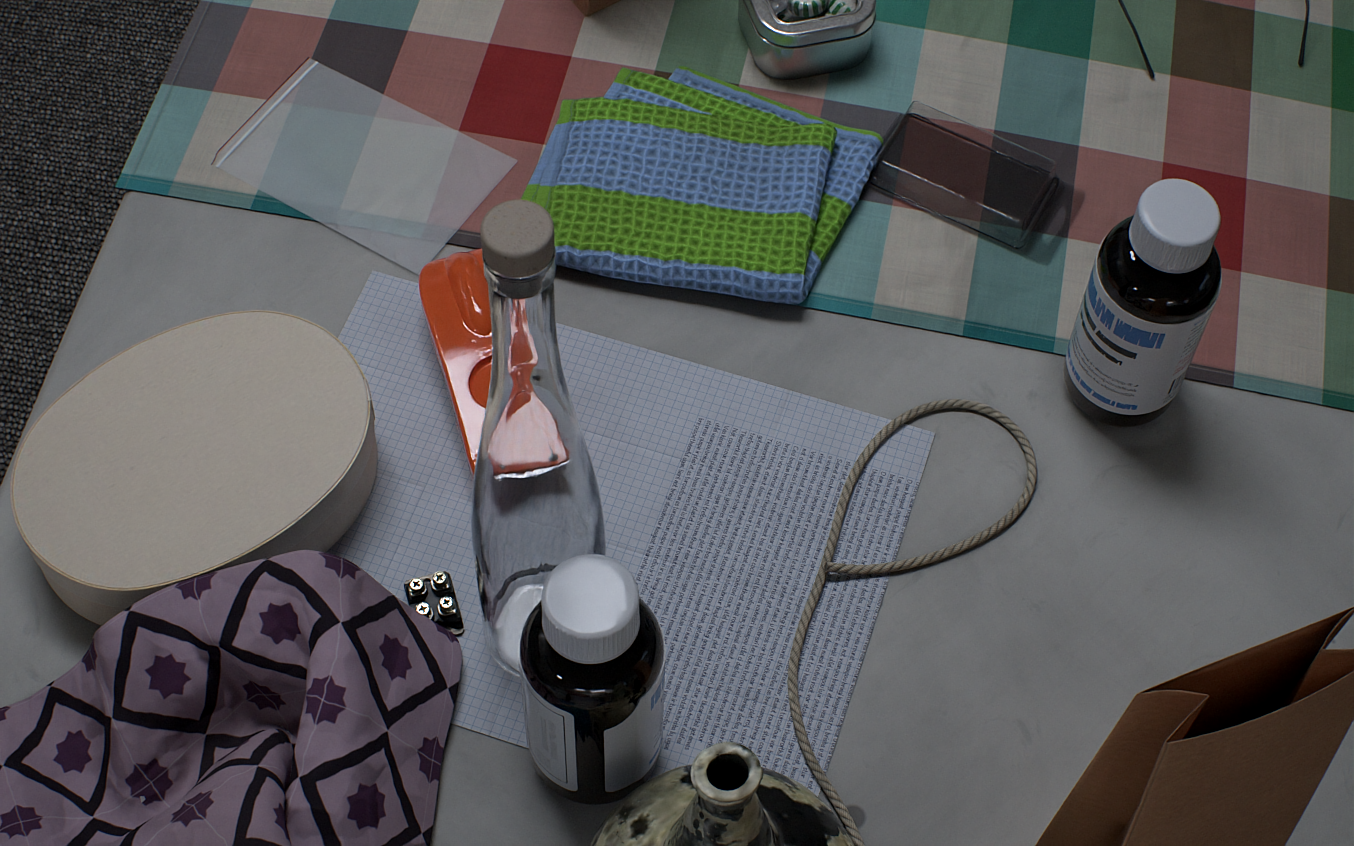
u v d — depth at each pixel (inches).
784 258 47.05
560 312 47.45
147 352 44.22
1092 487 45.43
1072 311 47.76
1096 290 42.97
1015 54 51.79
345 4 52.12
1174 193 41.17
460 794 41.43
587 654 36.38
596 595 36.29
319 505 42.47
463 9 52.10
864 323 47.50
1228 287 48.25
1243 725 31.91
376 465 45.08
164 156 49.49
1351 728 42.58
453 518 44.61
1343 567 44.55
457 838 40.95
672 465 45.42
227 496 42.42
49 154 86.66
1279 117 51.03
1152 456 45.88
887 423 46.10
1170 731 33.35
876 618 43.68
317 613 39.91
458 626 43.13
